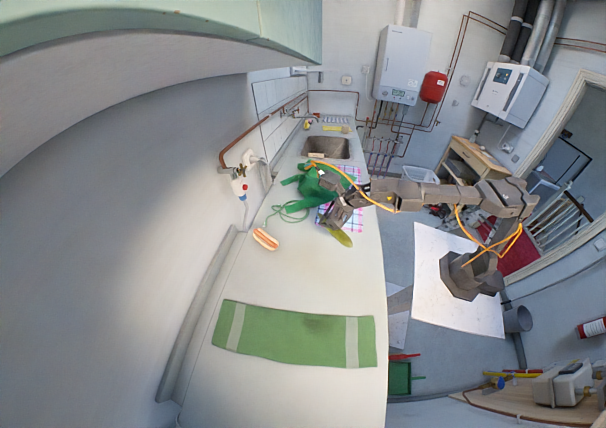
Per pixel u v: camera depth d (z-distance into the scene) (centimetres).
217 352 33.9
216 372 30.1
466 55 89.1
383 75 116.3
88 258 14.1
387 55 101.4
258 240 57.4
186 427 18.1
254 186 77.7
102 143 14.9
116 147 17.5
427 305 40.0
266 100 72.2
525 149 81.8
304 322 39.9
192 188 38.7
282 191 80.4
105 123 14.4
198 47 7.0
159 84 16.8
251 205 77.0
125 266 21.0
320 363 32.2
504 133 104.3
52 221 8.8
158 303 28.0
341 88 157.8
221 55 11.5
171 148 29.7
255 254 56.4
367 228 62.7
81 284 12.4
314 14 22.9
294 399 26.7
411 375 73.3
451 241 55.0
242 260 54.7
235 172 47.6
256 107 64.7
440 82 106.0
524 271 78.7
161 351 26.0
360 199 34.1
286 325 39.4
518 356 55.6
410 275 130.7
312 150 143.6
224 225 56.2
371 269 50.8
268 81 69.3
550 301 47.4
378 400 24.9
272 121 85.1
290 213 69.8
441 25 77.7
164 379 23.4
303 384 29.3
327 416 23.5
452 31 77.7
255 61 21.5
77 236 12.5
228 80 42.5
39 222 6.9
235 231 61.1
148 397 17.9
